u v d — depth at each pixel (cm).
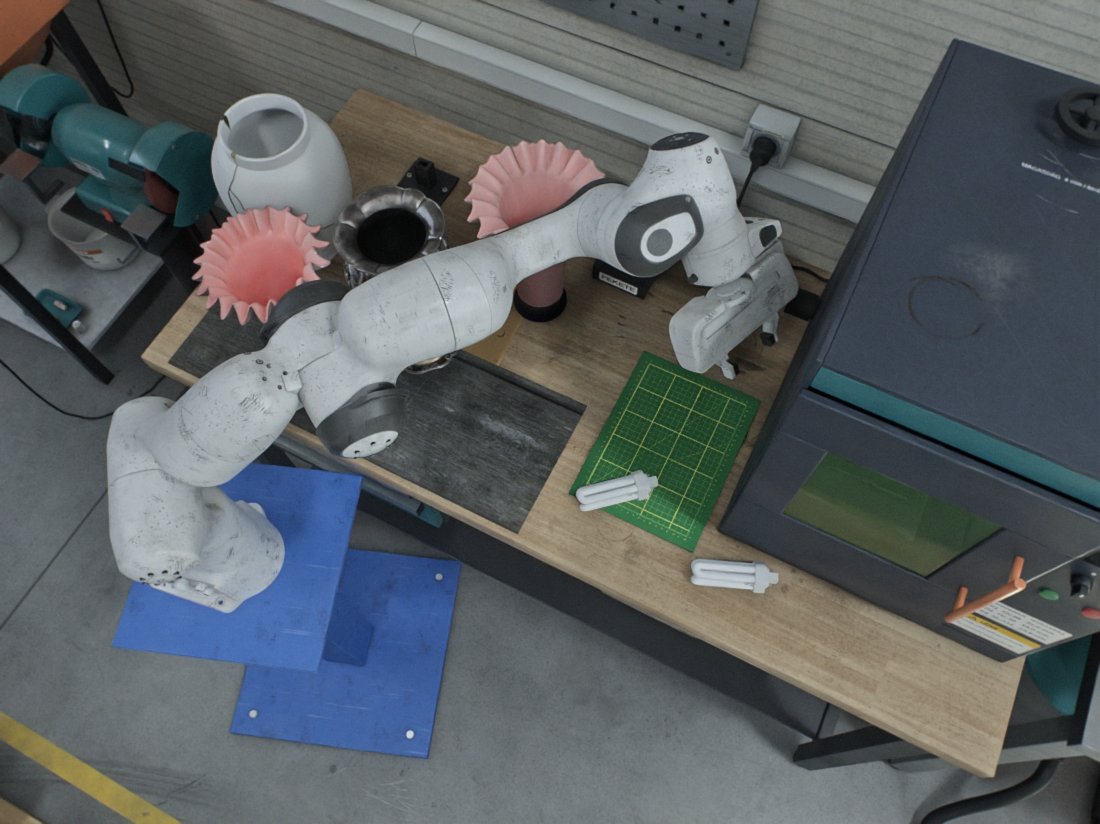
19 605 219.3
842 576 121.3
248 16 184.2
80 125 156.1
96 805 199.3
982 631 118.0
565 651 214.0
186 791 200.5
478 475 137.4
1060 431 79.2
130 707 208.6
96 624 217.2
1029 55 112.7
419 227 132.8
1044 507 83.0
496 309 92.1
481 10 151.3
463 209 160.3
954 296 85.5
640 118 149.8
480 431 140.7
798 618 127.7
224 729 206.4
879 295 85.6
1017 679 123.8
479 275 90.3
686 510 134.6
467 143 167.2
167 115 239.6
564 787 200.7
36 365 249.1
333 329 94.9
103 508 230.4
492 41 156.5
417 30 158.9
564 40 148.1
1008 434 79.1
